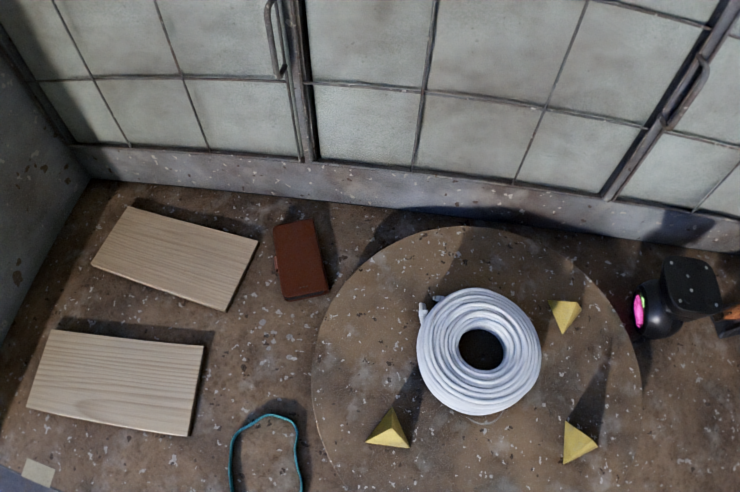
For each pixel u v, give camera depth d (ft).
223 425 1.823
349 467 1.594
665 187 2.004
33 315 2.106
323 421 1.700
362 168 2.206
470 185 2.230
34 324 2.075
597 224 2.323
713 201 2.007
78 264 2.301
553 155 1.985
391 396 1.759
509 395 1.573
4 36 1.717
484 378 1.621
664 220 2.177
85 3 1.563
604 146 1.867
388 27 1.559
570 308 1.860
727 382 1.853
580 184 2.120
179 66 1.844
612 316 1.942
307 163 2.278
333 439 1.658
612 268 2.273
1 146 1.880
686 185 1.956
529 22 1.431
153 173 2.549
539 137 1.905
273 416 1.852
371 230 2.428
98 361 1.937
